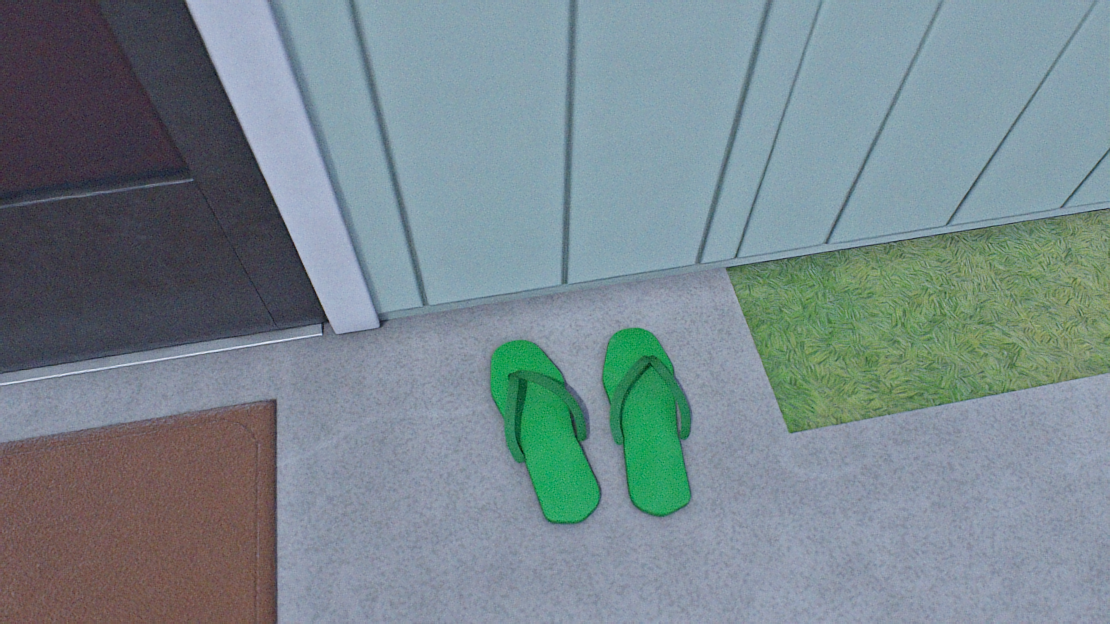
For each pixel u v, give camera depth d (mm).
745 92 803
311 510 888
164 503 886
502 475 913
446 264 947
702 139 846
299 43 650
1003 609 831
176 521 875
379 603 832
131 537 864
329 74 682
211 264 876
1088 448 934
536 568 854
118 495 891
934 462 924
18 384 973
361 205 831
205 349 999
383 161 783
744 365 996
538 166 833
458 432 943
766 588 843
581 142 815
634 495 886
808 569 855
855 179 968
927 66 816
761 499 899
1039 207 1100
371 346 1008
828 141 889
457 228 894
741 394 973
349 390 973
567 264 998
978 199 1052
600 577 849
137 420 948
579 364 995
